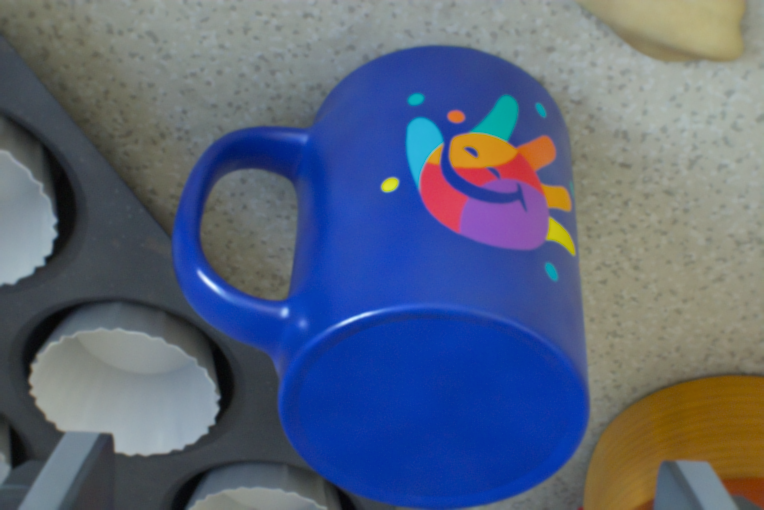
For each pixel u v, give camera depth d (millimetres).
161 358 494
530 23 393
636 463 486
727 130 416
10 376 469
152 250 424
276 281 470
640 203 438
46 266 434
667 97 409
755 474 460
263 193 443
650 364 491
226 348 455
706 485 202
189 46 404
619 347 485
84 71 412
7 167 435
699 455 470
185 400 489
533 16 391
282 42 401
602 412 510
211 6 394
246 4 393
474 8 390
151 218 415
